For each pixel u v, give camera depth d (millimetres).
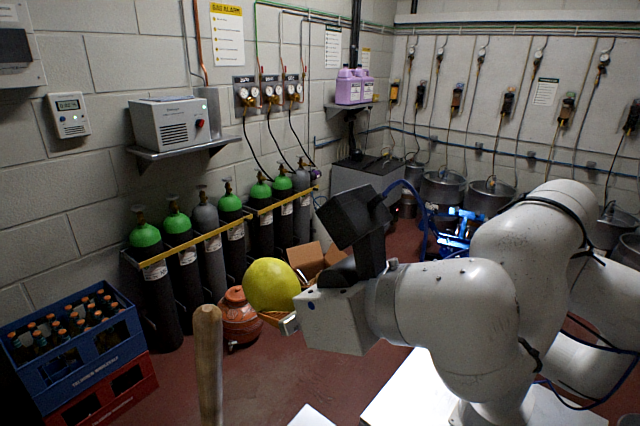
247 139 1875
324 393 1575
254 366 1707
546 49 2378
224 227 1796
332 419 1456
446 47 2799
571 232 313
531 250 284
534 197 337
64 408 1210
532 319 291
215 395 298
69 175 1280
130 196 1507
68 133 1206
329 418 1460
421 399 704
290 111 2165
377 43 2857
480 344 236
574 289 373
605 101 2265
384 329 287
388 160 2848
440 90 2952
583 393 456
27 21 980
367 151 3276
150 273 1536
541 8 2320
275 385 1608
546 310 289
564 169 2575
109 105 1326
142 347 1437
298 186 2323
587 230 336
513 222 302
